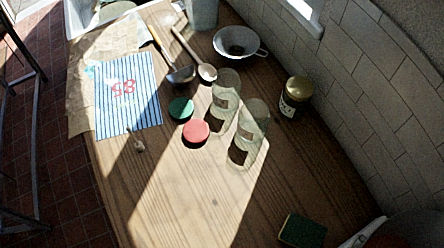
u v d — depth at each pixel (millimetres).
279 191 620
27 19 2391
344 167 641
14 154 1634
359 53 472
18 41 1489
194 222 591
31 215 1432
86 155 1634
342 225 574
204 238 573
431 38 305
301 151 664
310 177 633
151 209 604
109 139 688
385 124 479
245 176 639
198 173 644
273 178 635
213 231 581
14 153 1638
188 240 571
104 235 1401
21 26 2342
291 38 677
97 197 1507
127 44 828
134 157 665
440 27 279
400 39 361
